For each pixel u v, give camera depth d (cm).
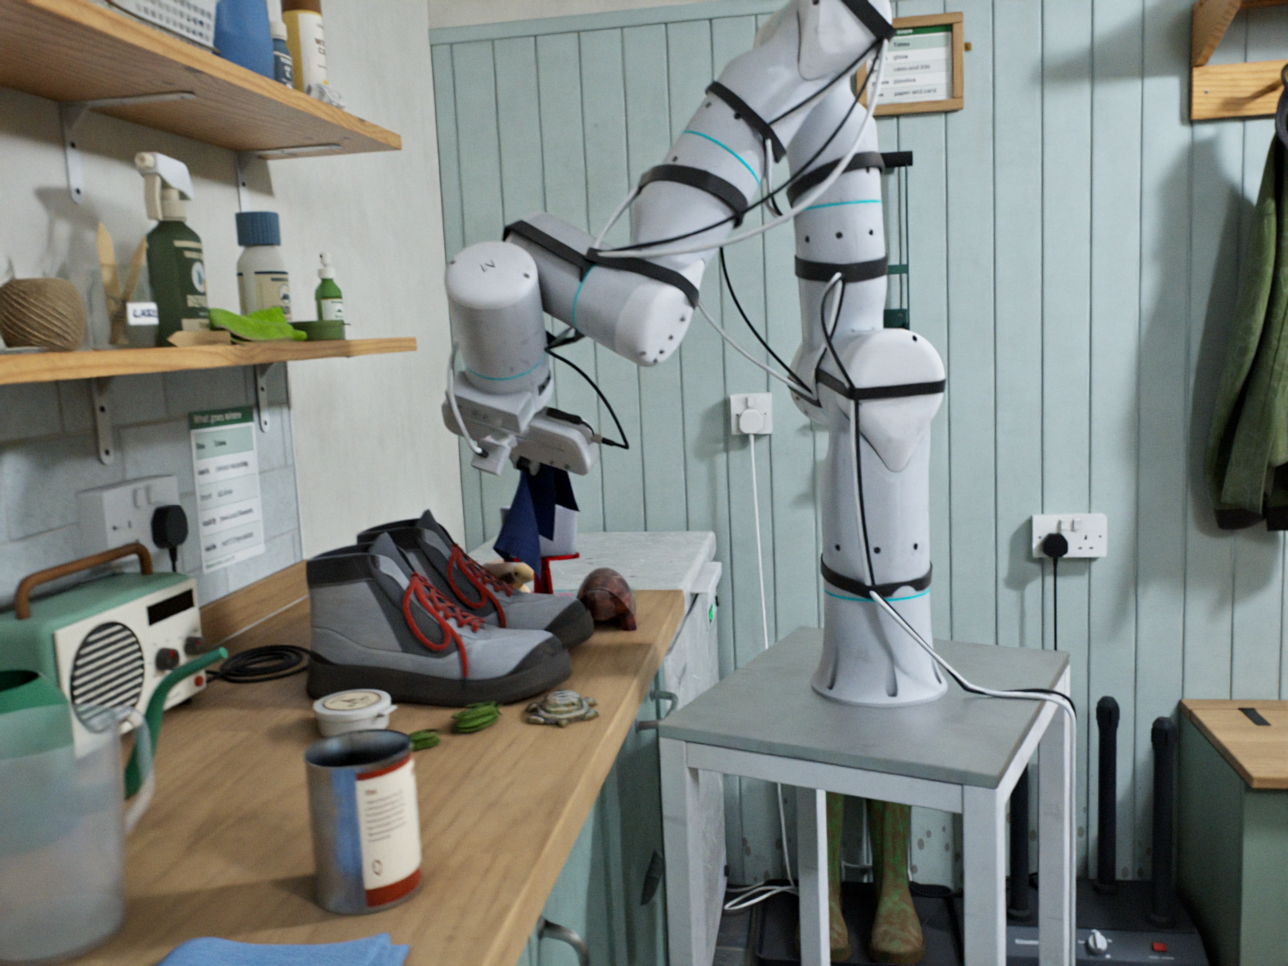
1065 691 141.8
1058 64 224.8
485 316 116.1
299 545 179.3
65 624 106.8
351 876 77.8
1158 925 220.2
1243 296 212.0
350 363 200.1
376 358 211.7
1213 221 224.1
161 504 136.9
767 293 240.6
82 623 108.1
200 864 87.1
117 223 135.2
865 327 132.5
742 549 249.3
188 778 104.7
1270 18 217.4
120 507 129.0
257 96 127.1
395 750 83.7
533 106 243.3
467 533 259.6
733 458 246.8
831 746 116.1
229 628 154.5
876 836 237.8
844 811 253.8
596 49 239.5
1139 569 235.8
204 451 152.6
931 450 239.5
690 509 250.1
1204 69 218.7
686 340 245.0
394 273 221.6
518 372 123.4
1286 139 205.8
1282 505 221.7
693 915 127.0
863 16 118.1
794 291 239.6
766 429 241.3
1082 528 233.3
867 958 227.6
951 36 226.6
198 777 104.8
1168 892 219.7
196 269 127.2
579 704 115.7
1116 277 228.6
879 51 117.8
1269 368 209.4
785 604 249.5
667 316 117.9
